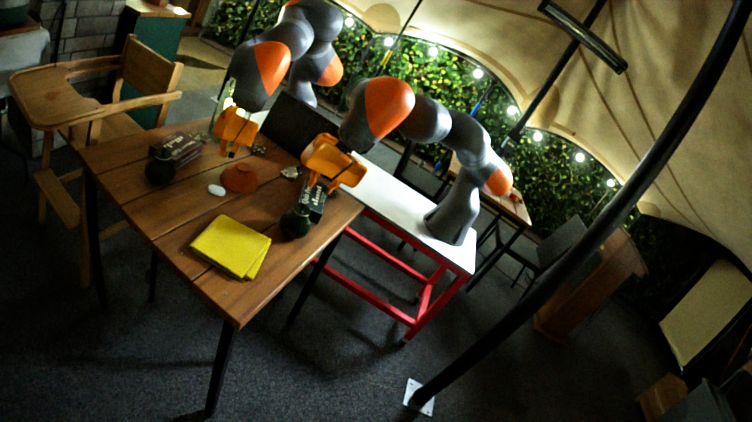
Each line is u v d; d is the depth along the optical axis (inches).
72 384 26.84
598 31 95.71
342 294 72.69
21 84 21.77
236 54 29.81
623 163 126.24
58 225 41.42
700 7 49.55
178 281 51.77
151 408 32.78
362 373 58.37
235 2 156.21
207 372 42.58
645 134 104.34
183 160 32.60
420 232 58.47
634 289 188.99
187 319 47.44
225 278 25.68
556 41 108.07
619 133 115.43
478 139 40.70
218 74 134.18
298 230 32.97
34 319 28.12
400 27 132.11
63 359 28.18
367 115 29.80
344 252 84.80
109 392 30.18
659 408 81.51
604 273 89.66
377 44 150.11
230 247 28.01
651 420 81.38
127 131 41.04
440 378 54.73
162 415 33.06
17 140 43.60
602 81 106.00
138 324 40.97
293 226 32.74
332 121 47.04
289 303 62.87
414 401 58.15
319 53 48.48
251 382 45.61
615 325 144.43
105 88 58.71
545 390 78.68
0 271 27.12
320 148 29.49
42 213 37.60
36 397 21.24
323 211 41.22
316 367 54.48
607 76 102.90
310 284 53.78
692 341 129.86
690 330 135.35
